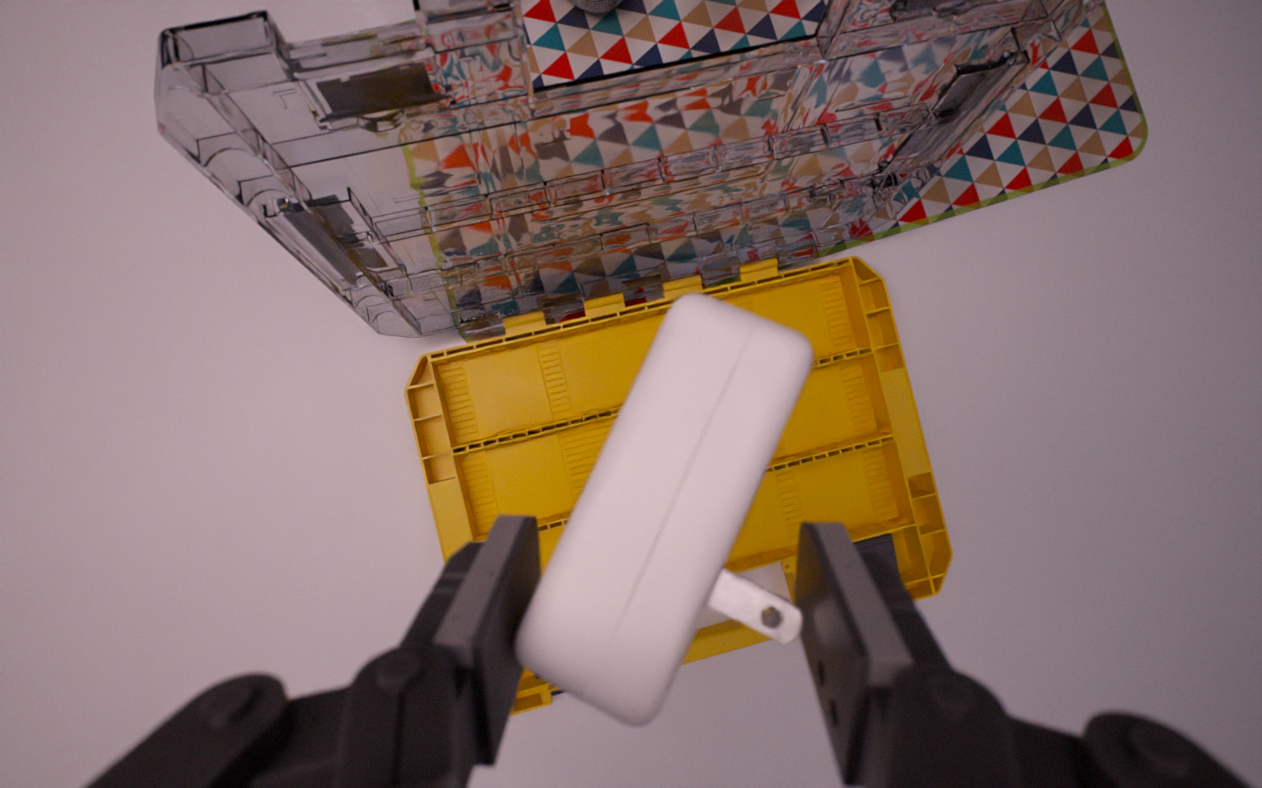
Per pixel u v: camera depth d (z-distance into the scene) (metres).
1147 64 0.514
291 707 0.079
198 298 0.447
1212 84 0.518
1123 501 0.493
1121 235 0.505
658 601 0.094
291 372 0.449
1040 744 0.072
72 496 0.434
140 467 0.438
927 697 0.072
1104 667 0.485
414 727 0.070
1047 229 0.500
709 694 0.461
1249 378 0.507
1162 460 0.498
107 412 0.438
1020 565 0.484
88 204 0.445
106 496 0.436
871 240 0.484
